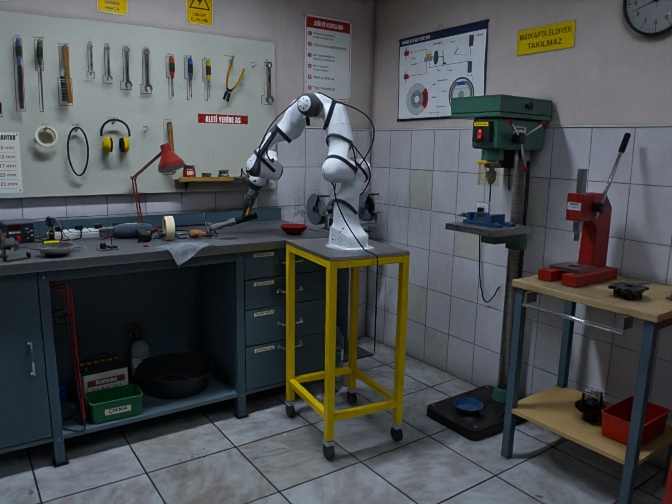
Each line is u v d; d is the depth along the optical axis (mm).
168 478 2204
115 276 2797
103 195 2822
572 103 2514
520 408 2353
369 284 3904
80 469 2240
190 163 3026
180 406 2554
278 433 2591
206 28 2985
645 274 2308
